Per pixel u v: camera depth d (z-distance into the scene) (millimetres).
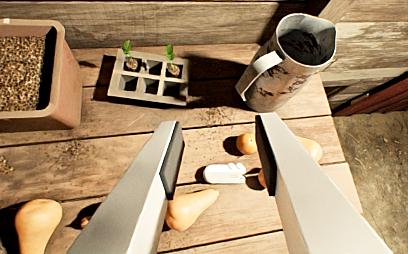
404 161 1555
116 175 456
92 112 485
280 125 79
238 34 553
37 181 432
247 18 503
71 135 465
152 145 78
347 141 1536
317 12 460
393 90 1138
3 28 373
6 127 405
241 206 473
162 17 465
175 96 519
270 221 473
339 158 539
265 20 517
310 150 462
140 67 488
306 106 567
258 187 490
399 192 1481
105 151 466
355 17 625
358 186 1452
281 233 469
